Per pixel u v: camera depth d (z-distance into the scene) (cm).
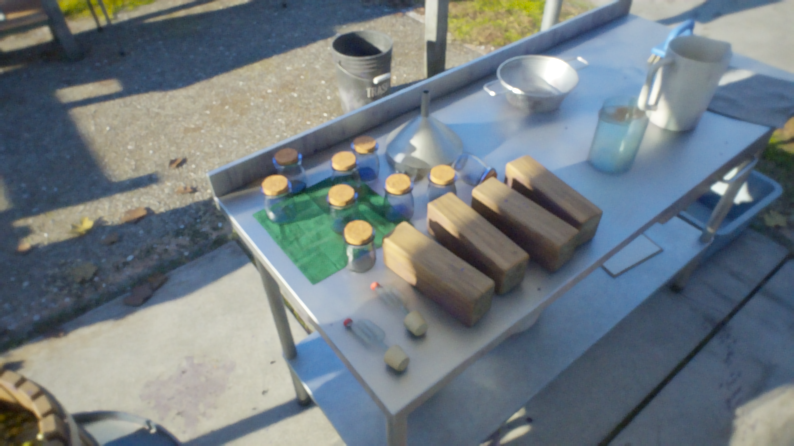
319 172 113.7
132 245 217.0
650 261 172.2
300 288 91.3
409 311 87.7
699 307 192.4
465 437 131.6
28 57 333.5
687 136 121.9
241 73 316.7
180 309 193.8
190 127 276.9
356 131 122.6
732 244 214.4
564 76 132.5
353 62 255.6
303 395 162.8
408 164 111.5
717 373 173.6
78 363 178.3
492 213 97.8
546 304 90.9
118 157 259.1
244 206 106.3
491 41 342.7
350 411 136.7
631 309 158.8
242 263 209.4
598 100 133.1
